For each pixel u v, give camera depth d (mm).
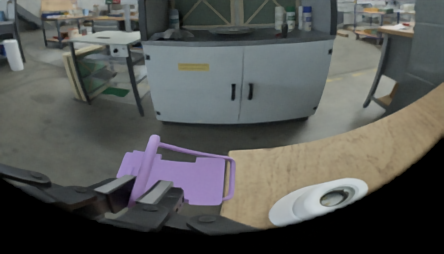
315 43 930
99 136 830
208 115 1014
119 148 730
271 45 964
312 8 1227
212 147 809
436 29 247
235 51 989
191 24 1560
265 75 969
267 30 1314
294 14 1320
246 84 983
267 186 76
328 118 915
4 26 1878
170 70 1037
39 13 7000
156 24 1277
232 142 853
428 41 280
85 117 1059
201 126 1081
